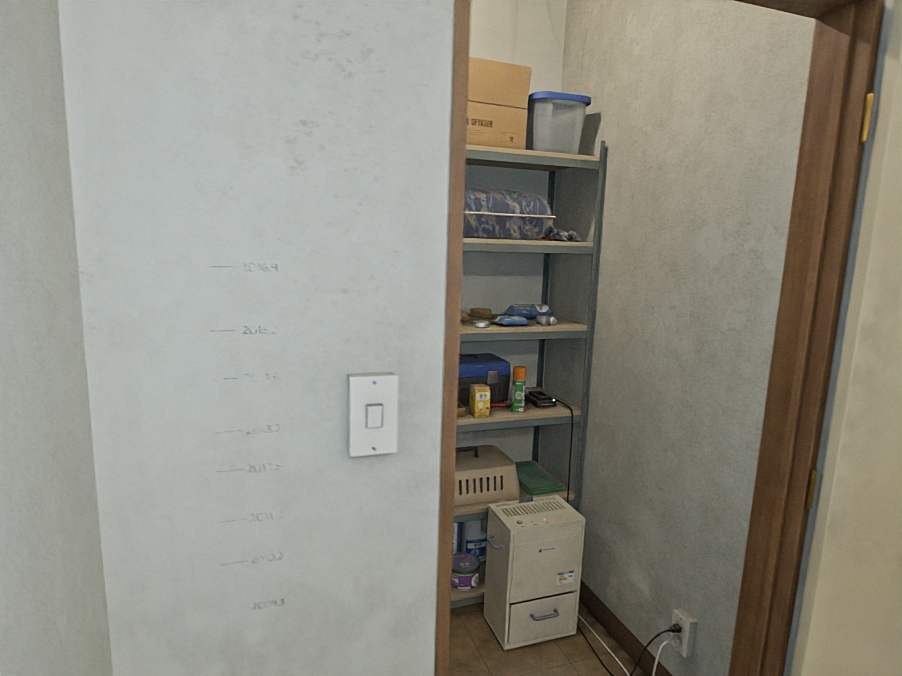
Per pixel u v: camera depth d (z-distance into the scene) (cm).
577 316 239.4
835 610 125.6
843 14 113.0
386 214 84.8
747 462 158.0
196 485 82.6
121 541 80.5
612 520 219.6
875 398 117.1
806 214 123.2
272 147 78.1
